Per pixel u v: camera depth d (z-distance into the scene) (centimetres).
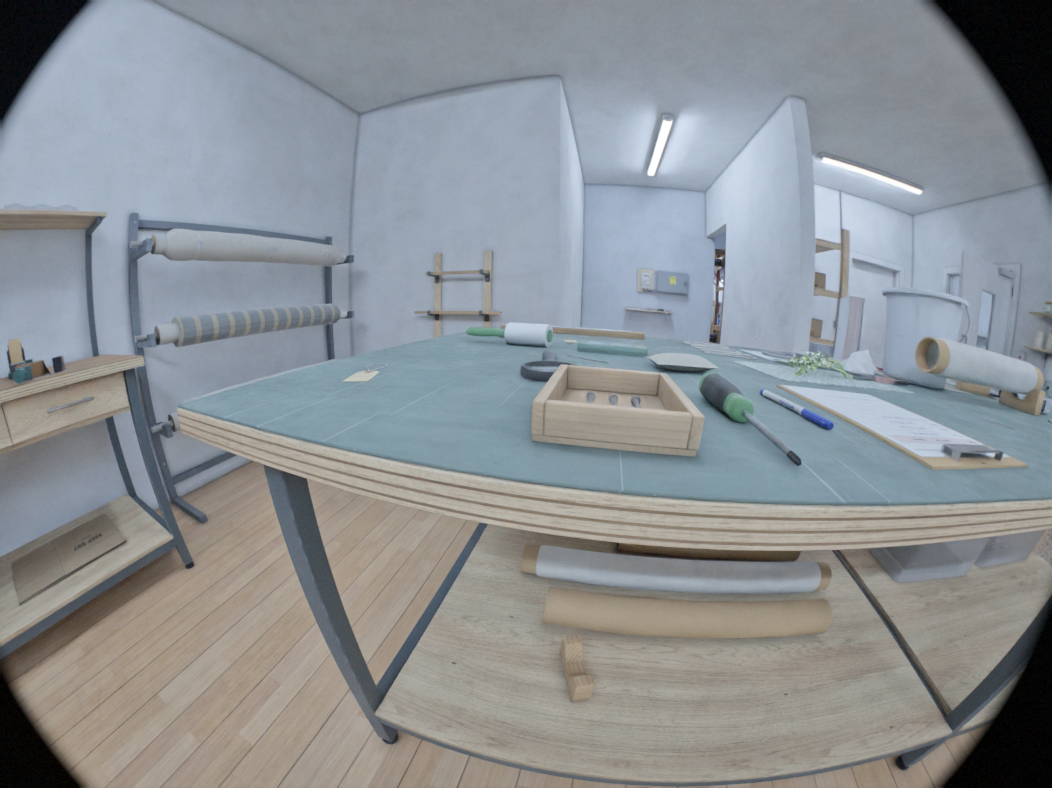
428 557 133.3
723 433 26.6
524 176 228.6
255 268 187.3
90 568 60.8
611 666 65.3
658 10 114.0
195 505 140.9
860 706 36.3
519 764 44.0
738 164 279.5
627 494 18.3
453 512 21.3
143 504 106.7
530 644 73.0
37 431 44.7
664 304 471.0
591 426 23.5
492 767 54.2
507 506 20.1
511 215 239.0
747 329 296.4
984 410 35.1
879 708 33.4
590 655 69.0
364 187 260.9
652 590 87.4
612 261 475.1
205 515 130.4
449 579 97.2
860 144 169.4
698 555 98.1
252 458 26.3
